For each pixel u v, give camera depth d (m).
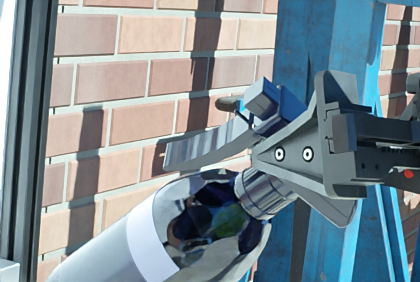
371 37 1.404
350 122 0.455
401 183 0.580
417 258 2.103
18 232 1.342
